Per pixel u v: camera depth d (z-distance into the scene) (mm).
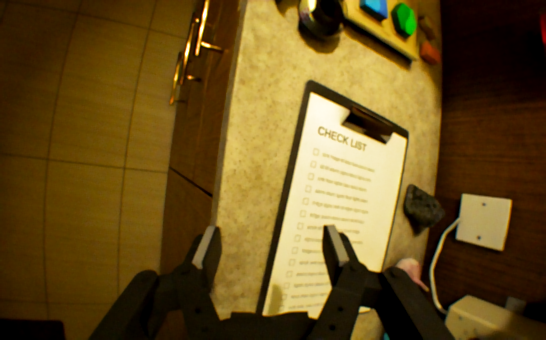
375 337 401
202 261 119
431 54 408
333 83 317
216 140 316
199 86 503
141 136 985
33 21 733
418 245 443
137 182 987
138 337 85
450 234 419
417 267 379
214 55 408
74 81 840
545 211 285
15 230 748
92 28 853
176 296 107
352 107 311
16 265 745
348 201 334
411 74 405
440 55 461
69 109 839
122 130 946
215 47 342
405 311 86
